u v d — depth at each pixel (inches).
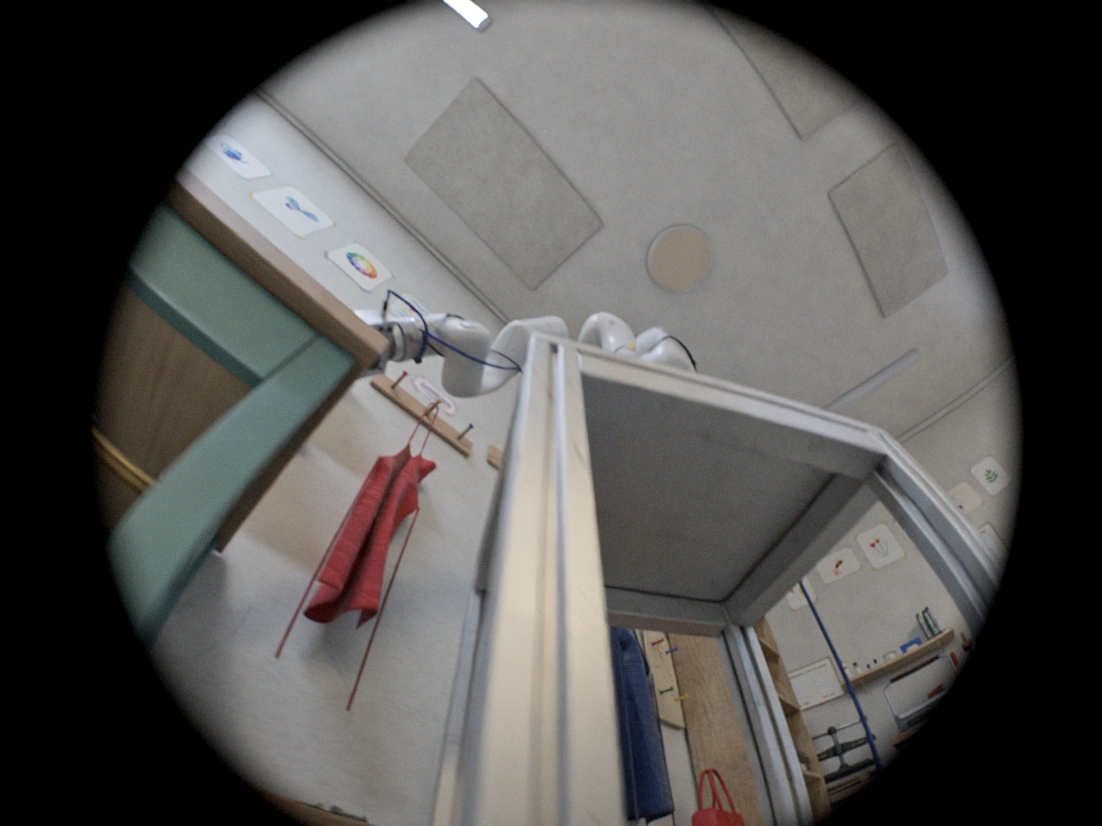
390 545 38.80
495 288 96.88
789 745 16.09
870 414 117.83
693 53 68.09
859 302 97.45
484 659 5.59
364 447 43.31
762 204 84.99
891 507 13.45
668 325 102.31
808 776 53.31
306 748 23.43
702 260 90.63
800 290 96.29
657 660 62.17
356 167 80.46
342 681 28.10
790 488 17.06
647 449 15.80
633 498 17.36
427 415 53.66
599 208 86.45
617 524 18.33
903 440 121.10
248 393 13.66
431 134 76.33
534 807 3.59
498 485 15.49
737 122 75.49
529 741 4.06
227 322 13.01
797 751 57.79
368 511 33.00
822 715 92.61
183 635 21.64
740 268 93.63
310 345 15.66
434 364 64.08
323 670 27.53
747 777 47.36
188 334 12.01
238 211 46.96
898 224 84.15
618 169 81.75
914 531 12.34
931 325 100.08
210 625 23.38
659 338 26.41
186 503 9.09
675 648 64.90
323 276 54.26
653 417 13.15
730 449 15.80
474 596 18.50
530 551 6.15
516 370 31.46
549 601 5.86
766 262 92.59
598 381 12.37
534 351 12.21
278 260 15.33
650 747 39.03
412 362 59.65
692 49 67.63
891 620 94.89
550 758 4.19
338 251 60.59
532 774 3.81
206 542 21.42
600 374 12.36
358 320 17.41
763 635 80.08
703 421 13.24
